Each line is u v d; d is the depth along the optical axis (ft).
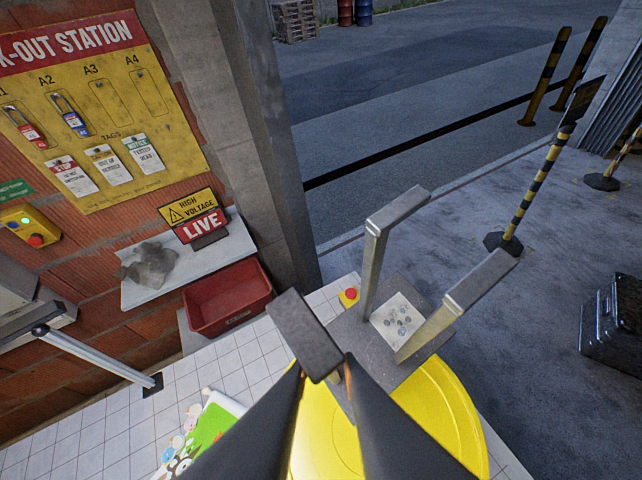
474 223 7.686
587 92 4.262
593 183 8.184
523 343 5.306
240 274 5.181
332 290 3.288
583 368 4.885
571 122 4.638
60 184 2.981
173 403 2.583
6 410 4.533
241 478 0.201
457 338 5.515
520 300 5.936
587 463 3.999
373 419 0.280
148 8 2.515
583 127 9.247
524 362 5.068
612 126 8.750
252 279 5.373
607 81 8.219
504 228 7.433
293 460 1.245
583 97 4.298
